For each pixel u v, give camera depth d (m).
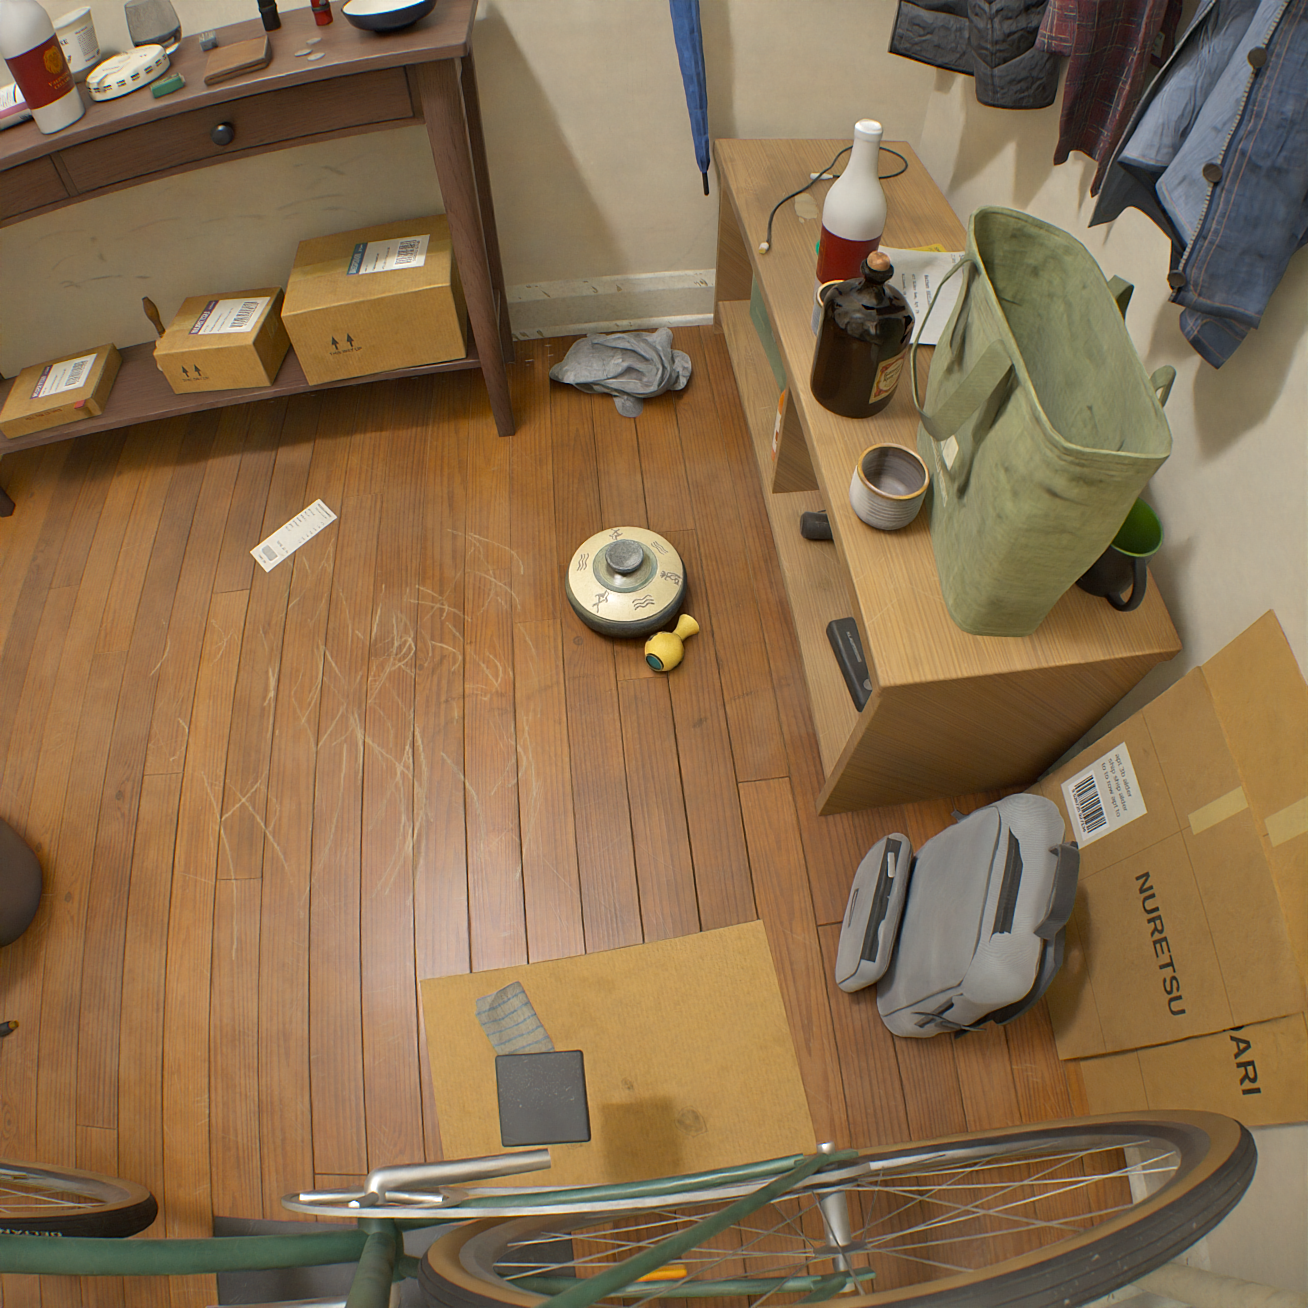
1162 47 0.701
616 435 1.598
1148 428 0.628
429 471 1.556
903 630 0.852
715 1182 0.627
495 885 1.175
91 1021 1.040
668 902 1.165
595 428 1.607
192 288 1.499
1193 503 0.852
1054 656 0.837
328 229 1.453
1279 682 0.723
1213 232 0.550
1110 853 0.975
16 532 1.508
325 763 1.264
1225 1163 0.388
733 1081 1.037
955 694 0.886
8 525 1.518
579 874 1.196
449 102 0.979
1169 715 0.883
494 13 1.133
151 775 1.245
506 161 1.392
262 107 0.937
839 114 1.366
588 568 1.326
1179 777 0.863
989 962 0.756
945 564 0.855
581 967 1.114
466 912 1.154
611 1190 0.635
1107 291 0.704
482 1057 1.049
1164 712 0.891
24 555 1.476
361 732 1.291
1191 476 0.848
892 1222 0.938
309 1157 0.971
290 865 1.181
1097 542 0.682
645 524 1.491
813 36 1.223
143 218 1.328
